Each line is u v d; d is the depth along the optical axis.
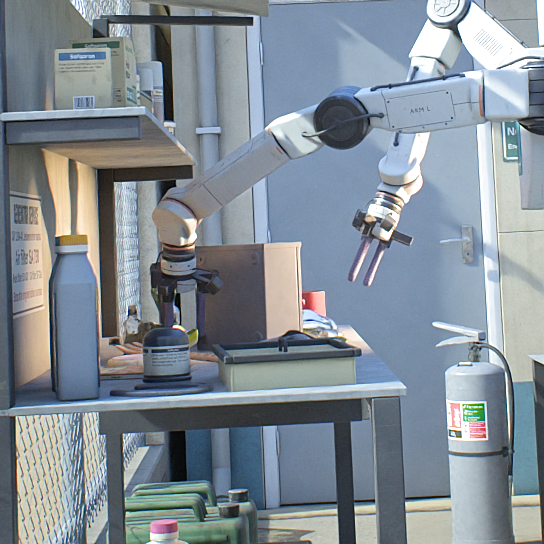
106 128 2.246
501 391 5.284
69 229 3.224
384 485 2.211
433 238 6.469
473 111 2.839
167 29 7.468
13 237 2.512
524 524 5.747
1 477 2.187
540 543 5.392
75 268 2.273
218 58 6.472
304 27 6.528
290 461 6.355
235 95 6.461
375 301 6.433
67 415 3.880
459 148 6.510
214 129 6.354
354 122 2.886
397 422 2.220
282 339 2.402
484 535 5.203
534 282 6.445
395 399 2.223
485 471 5.222
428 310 6.439
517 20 6.547
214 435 6.249
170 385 2.372
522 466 6.370
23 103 2.678
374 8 6.549
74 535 3.899
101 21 3.818
